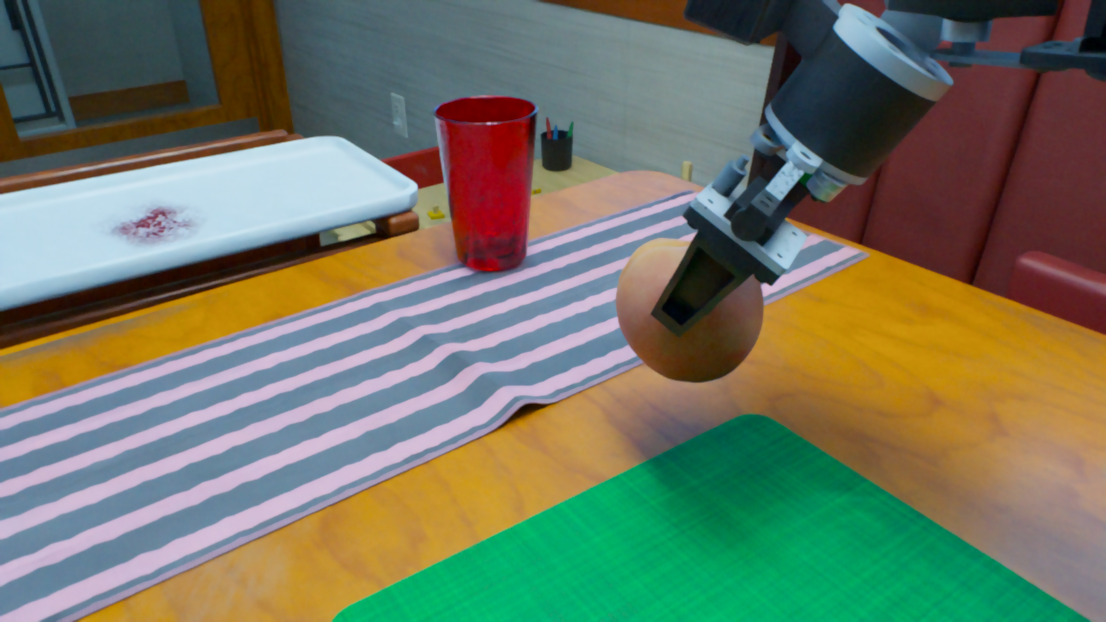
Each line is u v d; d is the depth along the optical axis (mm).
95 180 881
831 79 342
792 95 358
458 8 1940
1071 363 542
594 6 1570
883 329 582
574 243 711
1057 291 838
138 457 462
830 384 523
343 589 379
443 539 407
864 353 554
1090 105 871
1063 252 920
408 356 552
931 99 340
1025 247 950
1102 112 864
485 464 456
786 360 547
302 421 490
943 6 318
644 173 868
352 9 2366
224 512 423
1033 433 477
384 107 2394
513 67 1839
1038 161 921
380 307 610
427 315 601
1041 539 404
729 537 404
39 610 369
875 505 423
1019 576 381
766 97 1162
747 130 1376
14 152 2559
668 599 371
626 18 1518
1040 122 912
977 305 612
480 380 516
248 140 1019
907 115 342
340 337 574
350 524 416
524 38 1776
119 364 548
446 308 610
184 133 2845
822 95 346
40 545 404
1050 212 922
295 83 2873
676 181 846
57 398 513
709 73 1403
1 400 513
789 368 539
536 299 622
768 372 535
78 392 519
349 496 433
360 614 365
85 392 519
